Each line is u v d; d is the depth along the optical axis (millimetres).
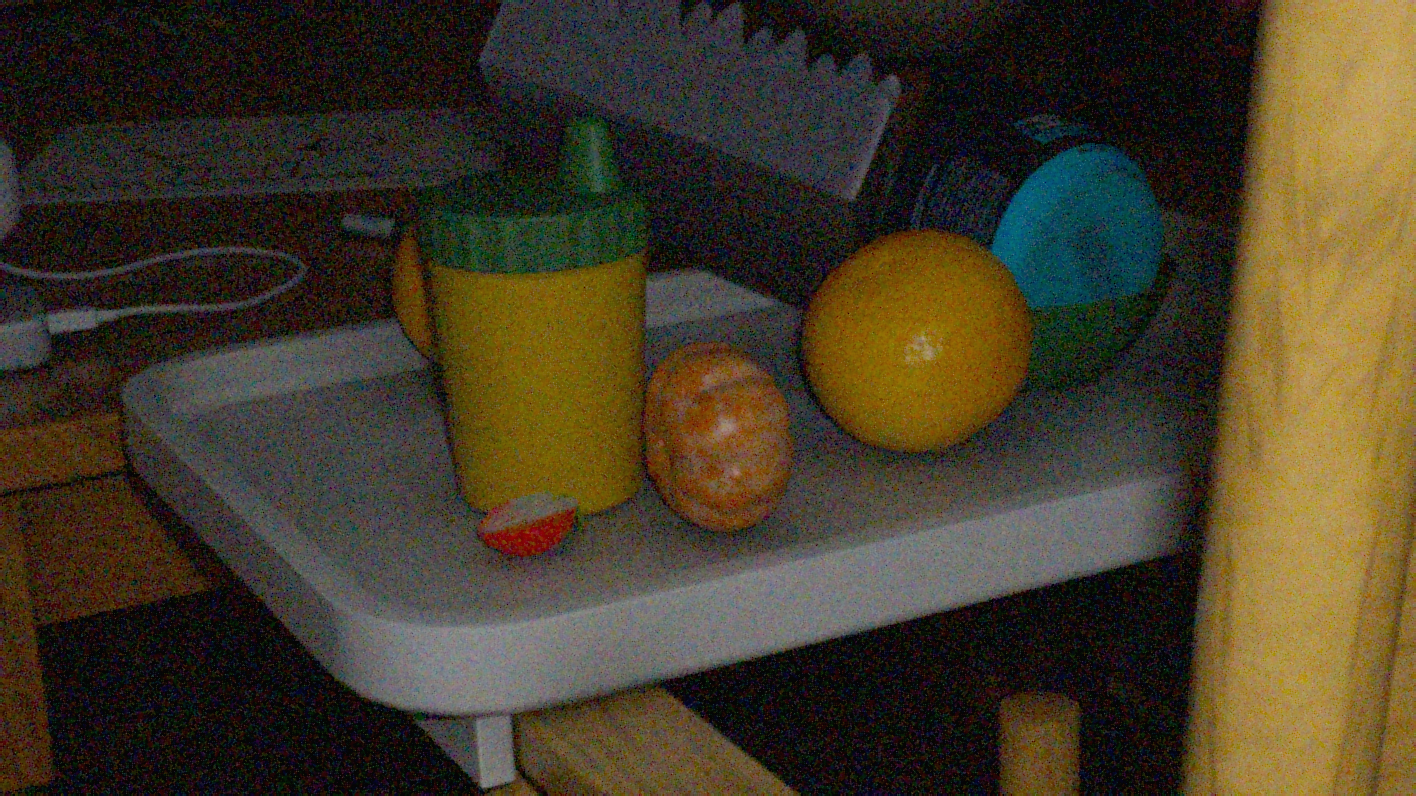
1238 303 396
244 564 784
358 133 1496
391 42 1823
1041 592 2468
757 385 771
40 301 1152
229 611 2790
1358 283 380
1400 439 393
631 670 704
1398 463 395
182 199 1347
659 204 903
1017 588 763
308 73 1710
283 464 877
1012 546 757
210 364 947
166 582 1087
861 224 858
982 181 897
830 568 727
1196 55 1383
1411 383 389
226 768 2406
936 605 750
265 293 1136
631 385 810
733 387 768
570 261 778
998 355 831
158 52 1820
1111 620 2670
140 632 2741
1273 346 389
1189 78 1388
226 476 812
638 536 795
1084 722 2431
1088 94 1444
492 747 701
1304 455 392
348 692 2566
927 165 914
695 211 891
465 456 814
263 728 2474
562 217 773
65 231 1285
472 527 809
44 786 2383
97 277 1187
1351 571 399
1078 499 765
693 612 709
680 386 773
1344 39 365
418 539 800
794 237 871
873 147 795
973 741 2400
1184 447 858
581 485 807
